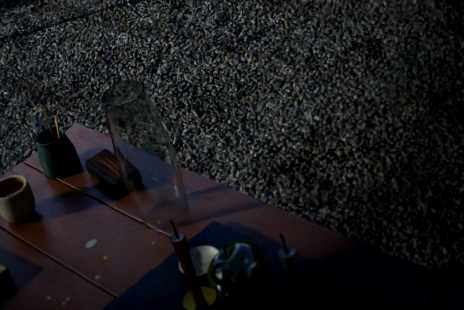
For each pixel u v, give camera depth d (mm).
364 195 2669
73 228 1590
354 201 2662
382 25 3365
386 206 2612
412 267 1307
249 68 3396
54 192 1689
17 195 1611
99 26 3973
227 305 1332
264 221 1472
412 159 2742
